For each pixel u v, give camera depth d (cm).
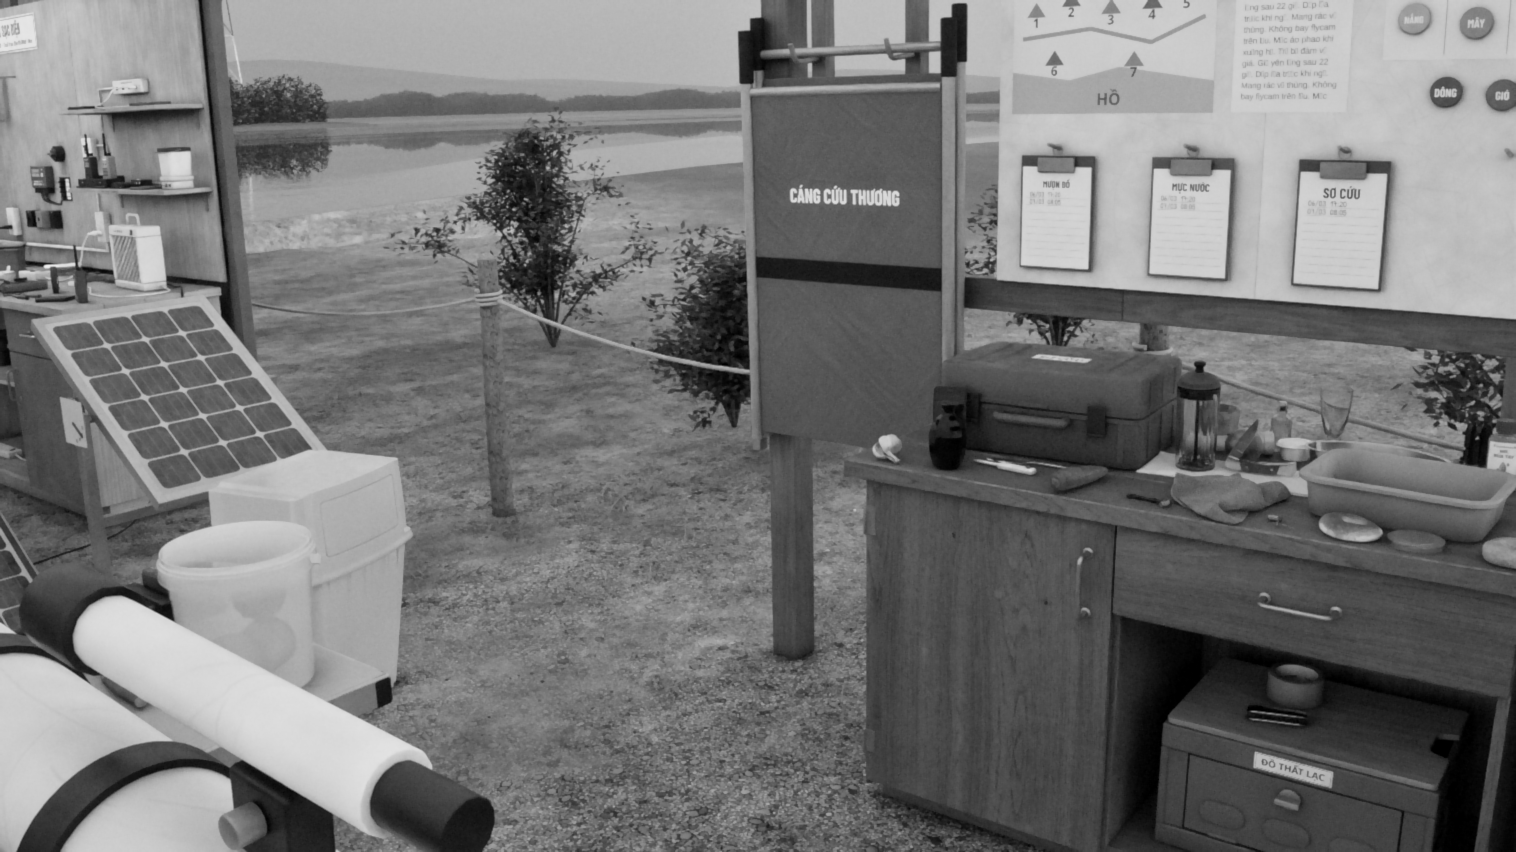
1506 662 189.2
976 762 252.8
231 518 299.7
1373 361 722.1
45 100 554.7
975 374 254.6
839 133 296.2
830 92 294.4
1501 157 222.0
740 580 406.4
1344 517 204.2
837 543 438.9
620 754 297.2
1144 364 249.9
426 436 597.7
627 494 500.4
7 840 54.3
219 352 407.2
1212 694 243.6
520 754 297.9
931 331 292.8
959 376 256.7
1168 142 258.2
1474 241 227.4
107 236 537.8
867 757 269.7
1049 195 274.5
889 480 248.3
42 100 556.5
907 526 251.7
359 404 667.9
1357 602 201.4
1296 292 248.7
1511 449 219.0
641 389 688.7
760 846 258.4
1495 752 194.6
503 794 280.2
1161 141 259.0
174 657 50.5
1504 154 221.6
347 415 643.6
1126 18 258.1
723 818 269.1
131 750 56.1
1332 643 205.1
